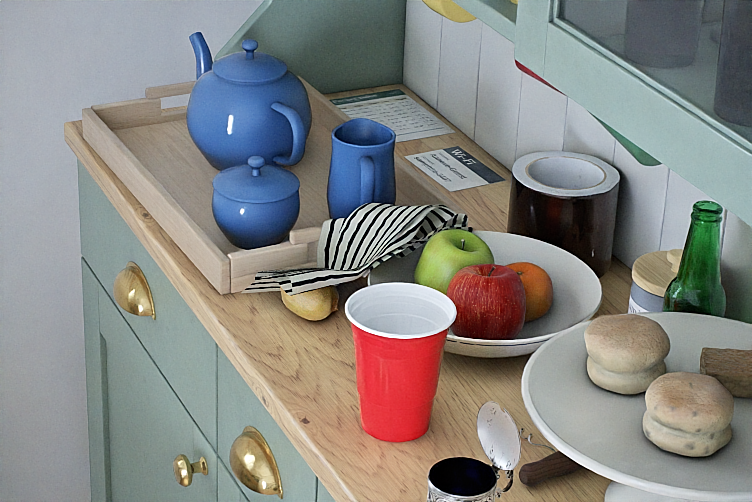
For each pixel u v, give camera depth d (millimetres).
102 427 2272
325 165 2052
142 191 1948
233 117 1961
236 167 1867
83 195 2171
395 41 2272
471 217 1964
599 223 1812
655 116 1334
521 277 1725
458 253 1714
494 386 1650
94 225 2146
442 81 2196
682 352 1504
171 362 1943
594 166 1856
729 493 1317
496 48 2056
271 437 1681
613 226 1841
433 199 1928
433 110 2230
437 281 1720
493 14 1581
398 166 1990
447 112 2197
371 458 1537
